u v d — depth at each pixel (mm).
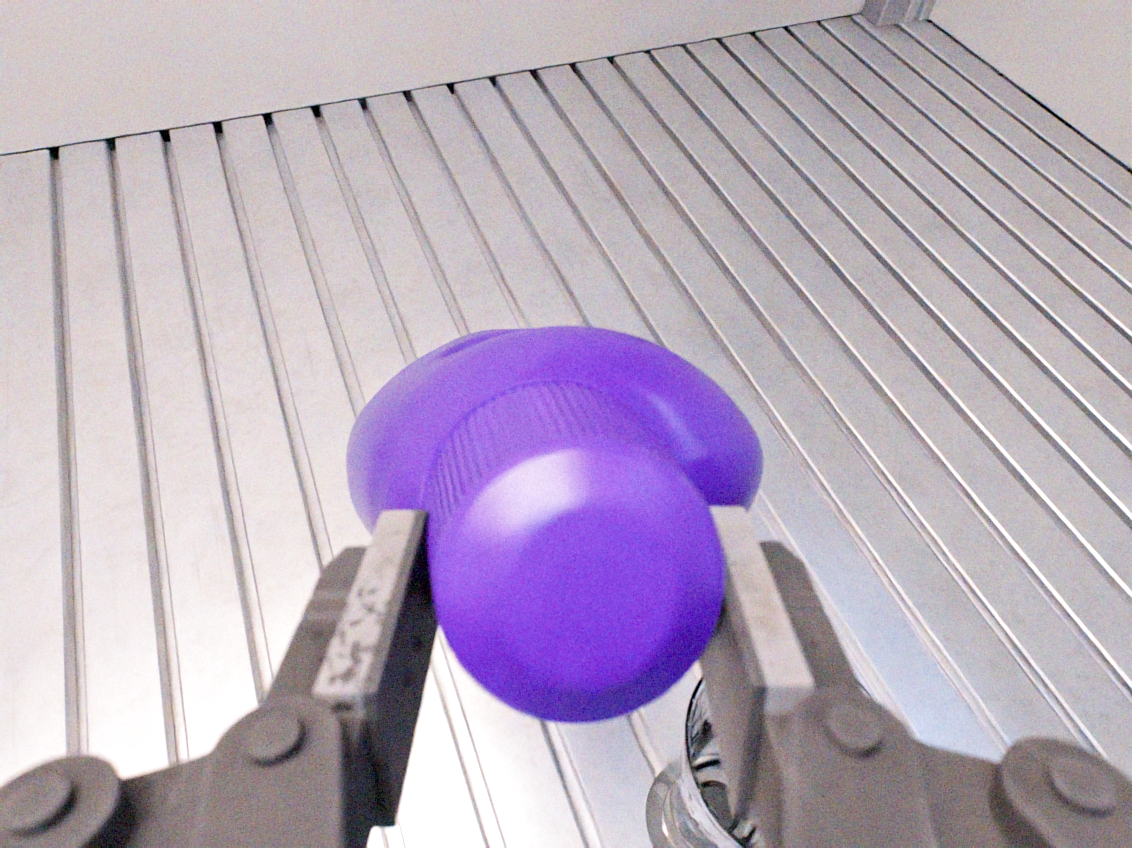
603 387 135
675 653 91
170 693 443
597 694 89
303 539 492
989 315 664
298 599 468
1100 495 559
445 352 178
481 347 147
